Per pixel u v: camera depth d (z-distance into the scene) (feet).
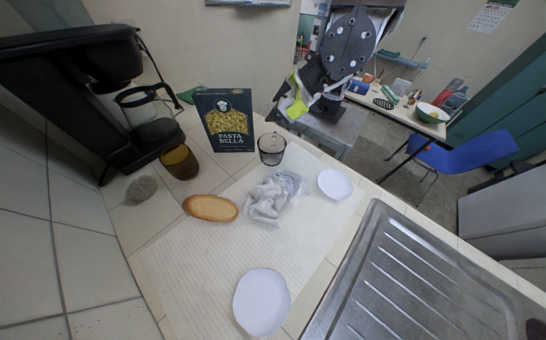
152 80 2.004
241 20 2.433
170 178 1.242
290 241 0.993
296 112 0.723
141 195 1.040
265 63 3.481
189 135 1.602
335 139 1.649
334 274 0.877
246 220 1.065
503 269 0.898
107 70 0.813
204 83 2.657
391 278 0.875
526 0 3.505
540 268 2.351
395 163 5.636
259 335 0.648
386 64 6.969
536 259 2.461
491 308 0.763
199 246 0.932
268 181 1.067
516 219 2.723
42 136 0.904
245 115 1.120
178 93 2.105
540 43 3.538
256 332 0.660
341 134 1.695
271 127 1.762
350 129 1.774
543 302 0.767
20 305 0.336
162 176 1.249
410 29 5.631
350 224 1.088
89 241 0.704
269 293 0.784
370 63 7.412
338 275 0.866
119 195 1.105
